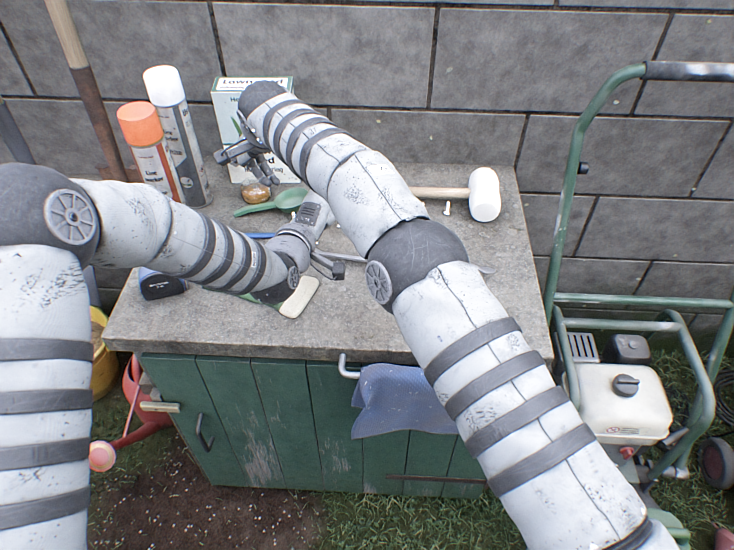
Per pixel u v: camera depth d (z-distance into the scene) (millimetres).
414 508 1492
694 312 1676
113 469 1564
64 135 1304
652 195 1347
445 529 1444
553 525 404
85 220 421
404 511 1469
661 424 1260
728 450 1464
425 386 913
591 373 1337
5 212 380
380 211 529
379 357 954
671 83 1128
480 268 1040
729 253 1479
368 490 1466
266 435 1245
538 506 412
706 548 1427
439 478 1373
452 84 1155
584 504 400
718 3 1007
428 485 1417
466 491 1434
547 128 1222
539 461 415
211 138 1289
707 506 1501
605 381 1321
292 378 1051
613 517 394
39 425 366
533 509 415
